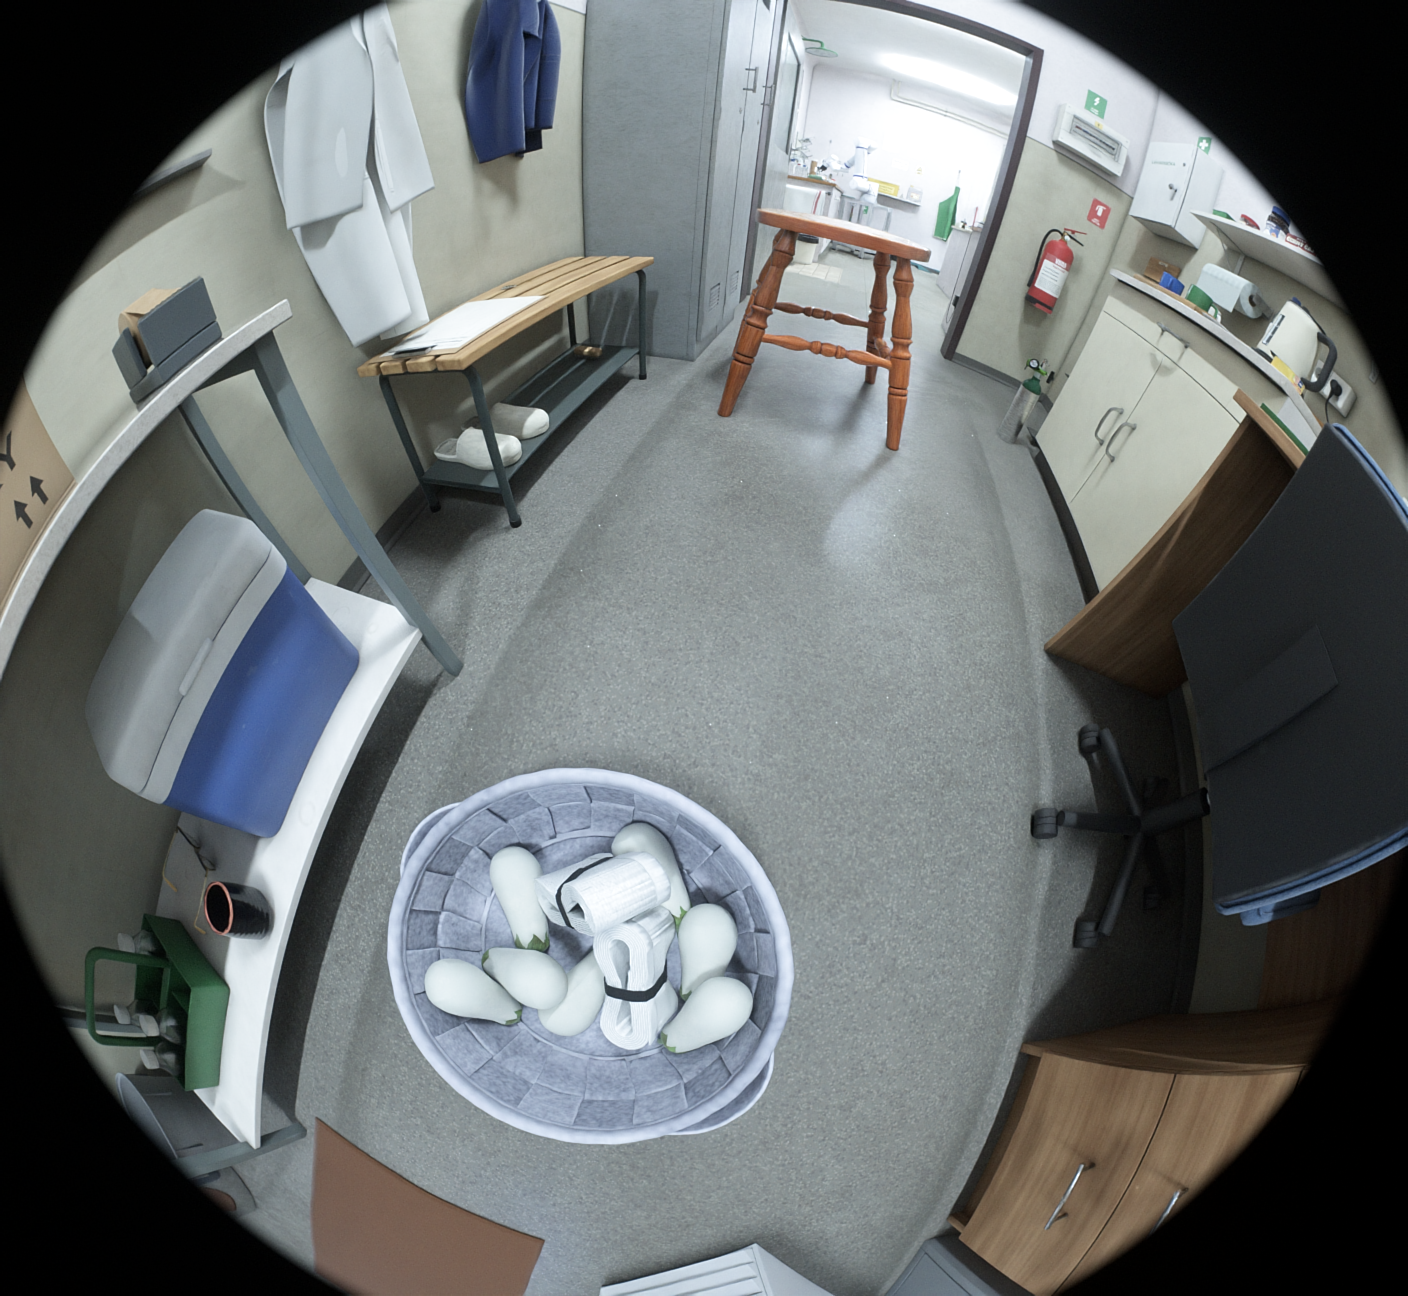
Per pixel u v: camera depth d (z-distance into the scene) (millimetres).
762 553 922
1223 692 285
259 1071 213
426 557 873
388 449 770
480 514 944
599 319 1308
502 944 524
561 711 721
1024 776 702
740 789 677
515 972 410
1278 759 177
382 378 612
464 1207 243
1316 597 136
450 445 886
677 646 797
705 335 1344
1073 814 580
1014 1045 442
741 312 1775
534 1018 472
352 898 520
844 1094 428
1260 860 163
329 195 245
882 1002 509
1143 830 520
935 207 3192
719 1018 396
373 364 560
